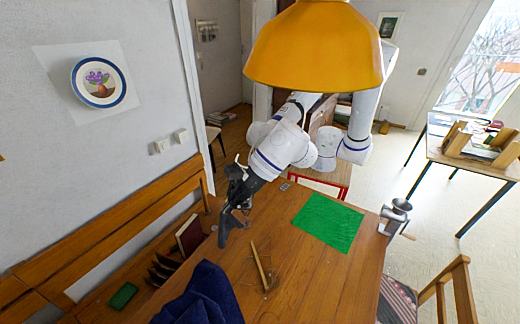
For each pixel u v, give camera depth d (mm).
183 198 1632
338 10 364
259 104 2284
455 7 2829
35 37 743
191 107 1395
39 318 1062
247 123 3918
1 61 703
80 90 869
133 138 1139
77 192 1002
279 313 857
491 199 1744
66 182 952
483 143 1946
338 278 968
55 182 920
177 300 847
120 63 973
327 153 1474
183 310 834
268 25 403
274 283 947
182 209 1666
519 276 1768
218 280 918
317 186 2570
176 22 1119
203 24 3142
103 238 1155
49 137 854
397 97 3620
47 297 1004
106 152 1048
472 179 2713
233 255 1049
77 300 1190
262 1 1760
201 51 3303
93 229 1072
